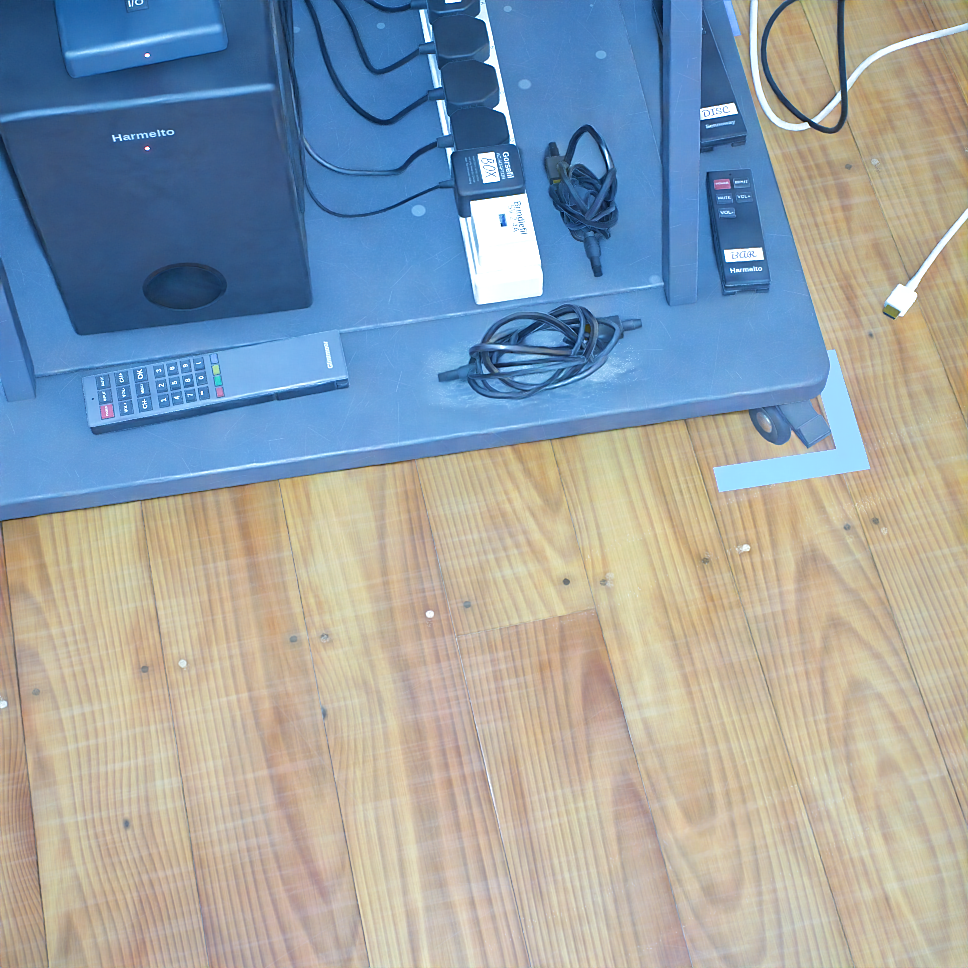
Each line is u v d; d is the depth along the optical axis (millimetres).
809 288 1717
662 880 1458
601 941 1436
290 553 1596
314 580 1584
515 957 1431
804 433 1584
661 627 1559
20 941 1442
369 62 1708
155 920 1448
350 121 1683
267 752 1512
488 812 1486
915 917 1441
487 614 1567
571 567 1586
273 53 1347
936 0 1879
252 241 1479
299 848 1474
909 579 1577
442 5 1675
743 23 1869
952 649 1546
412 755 1509
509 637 1557
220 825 1483
